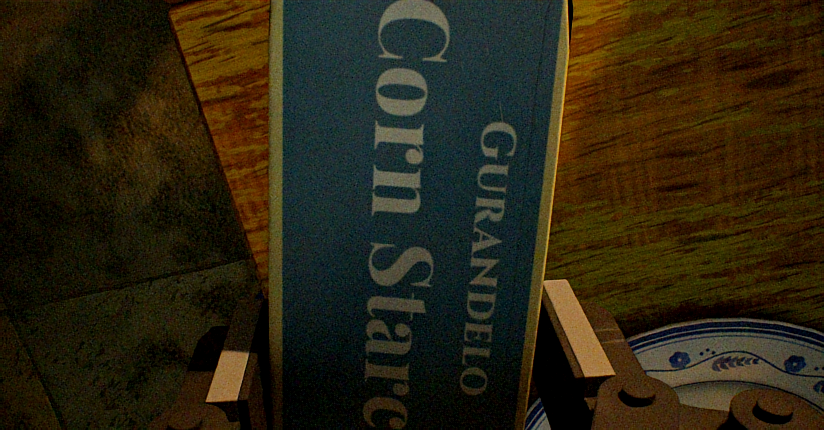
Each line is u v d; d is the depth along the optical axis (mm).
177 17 268
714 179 267
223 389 125
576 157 270
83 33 1063
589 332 136
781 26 249
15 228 1171
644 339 273
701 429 117
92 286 1190
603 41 256
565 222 278
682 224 274
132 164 1118
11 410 1282
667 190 270
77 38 1066
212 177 1112
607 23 254
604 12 253
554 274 284
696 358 275
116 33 1058
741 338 270
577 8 254
